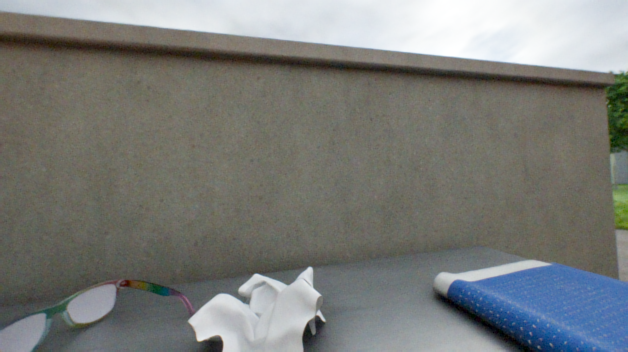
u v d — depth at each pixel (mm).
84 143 414
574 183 693
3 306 381
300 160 504
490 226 616
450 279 314
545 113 676
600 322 231
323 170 515
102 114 422
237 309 242
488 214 616
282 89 500
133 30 421
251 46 469
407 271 419
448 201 588
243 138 478
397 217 553
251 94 485
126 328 283
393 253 547
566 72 674
